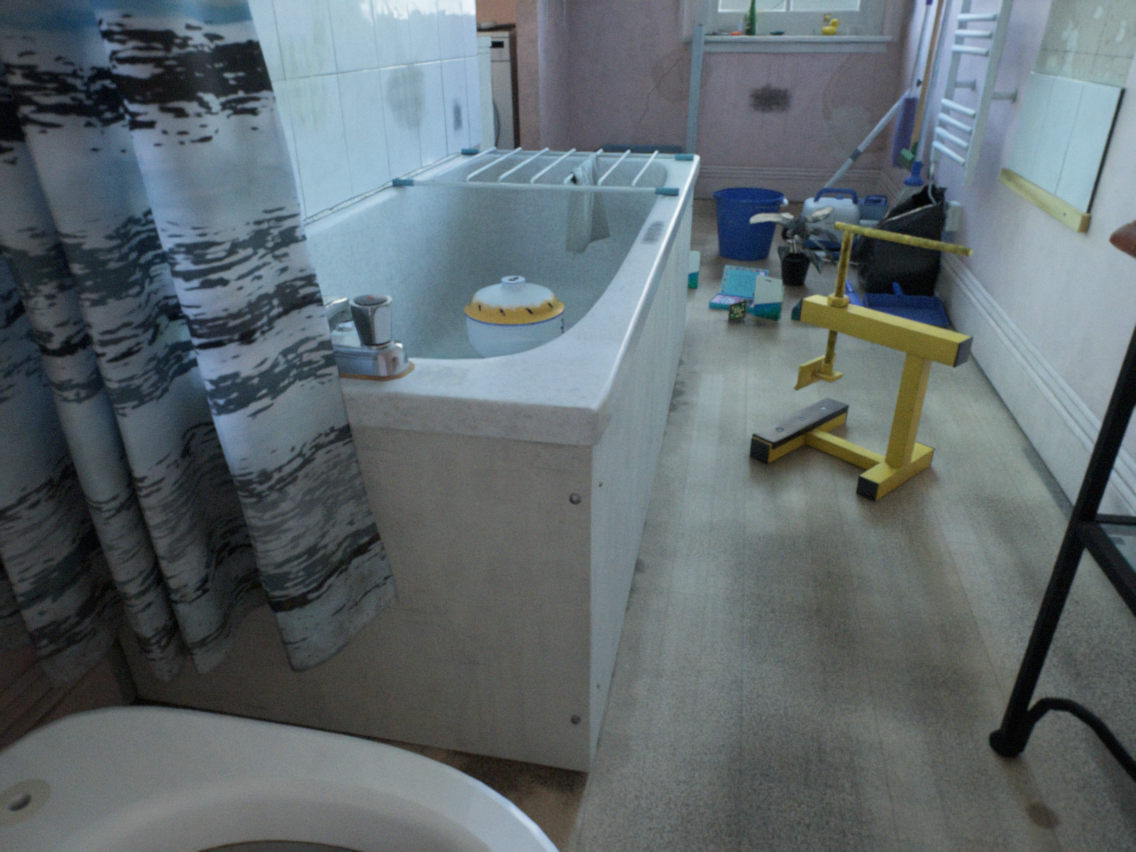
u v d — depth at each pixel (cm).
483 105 272.7
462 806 56.7
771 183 441.4
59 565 81.0
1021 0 229.5
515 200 236.5
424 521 92.8
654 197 223.8
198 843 58.5
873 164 428.8
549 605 94.8
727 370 230.6
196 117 61.9
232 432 71.6
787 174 438.1
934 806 102.4
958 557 149.8
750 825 100.1
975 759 108.8
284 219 73.2
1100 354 162.6
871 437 193.1
